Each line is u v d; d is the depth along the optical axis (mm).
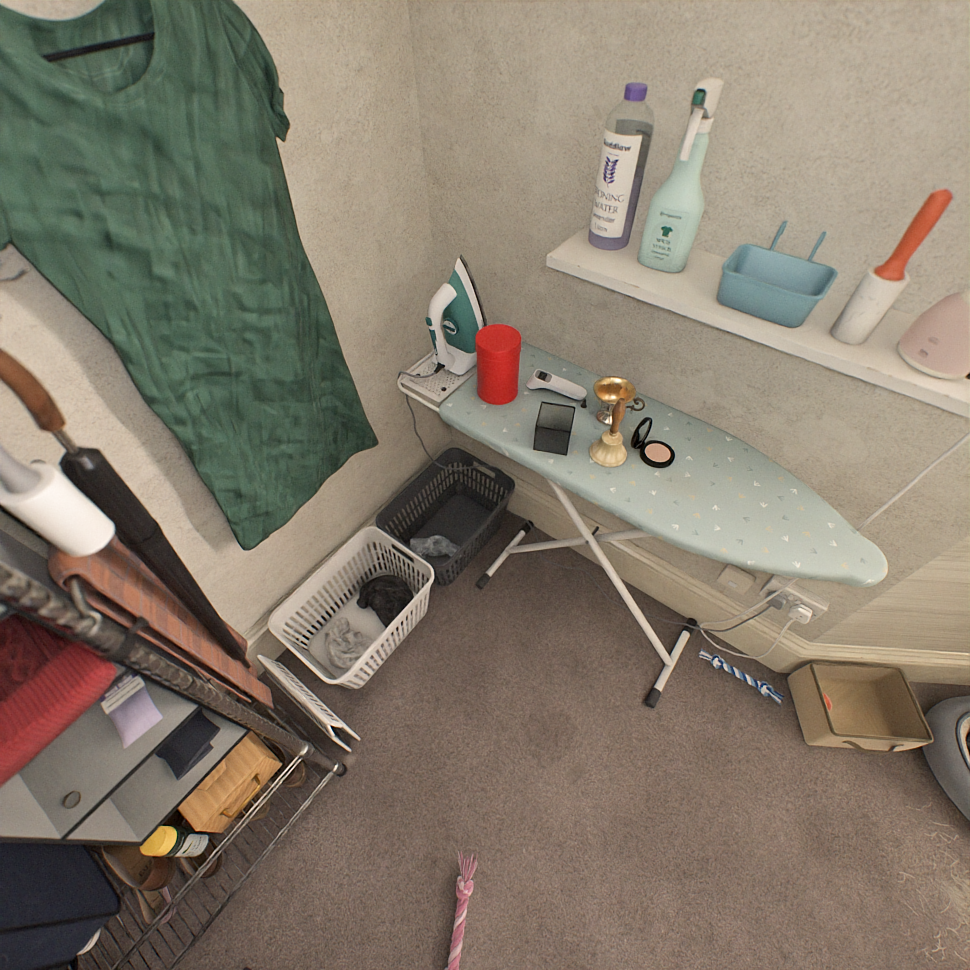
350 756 1479
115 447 919
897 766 1451
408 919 1251
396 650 1675
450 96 1036
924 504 984
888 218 738
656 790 1419
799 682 1527
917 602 1209
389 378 1472
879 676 1537
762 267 822
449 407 1174
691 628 1681
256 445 1092
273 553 1425
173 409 867
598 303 1144
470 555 1820
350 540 1655
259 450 1104
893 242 752
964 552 1019
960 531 975
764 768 1450
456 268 1124
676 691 1586
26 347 742
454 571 1755
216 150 750
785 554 921
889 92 655
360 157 1043
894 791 1412
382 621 1681
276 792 1335
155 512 1051
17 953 555
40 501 473
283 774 1122
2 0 572
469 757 1474
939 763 1379
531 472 1779
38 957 589
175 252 760
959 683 1583
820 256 821
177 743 911
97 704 794
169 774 903
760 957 1203
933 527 1003
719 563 1476
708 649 1668
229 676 920
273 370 1009
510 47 903
